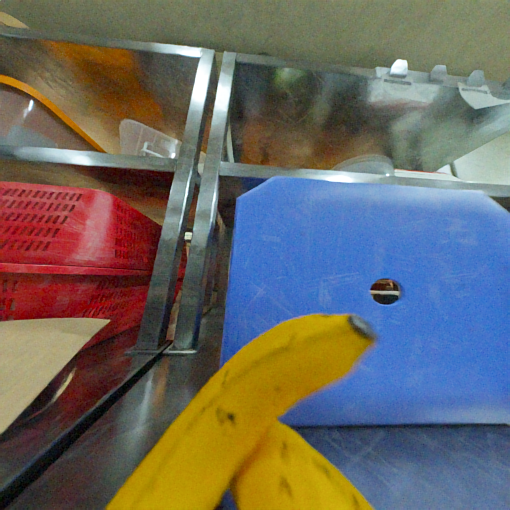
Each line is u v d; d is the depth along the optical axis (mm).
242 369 68
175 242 273
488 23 704
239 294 134
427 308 142
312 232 145
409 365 134
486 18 691
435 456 107
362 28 732
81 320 153
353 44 782
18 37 359
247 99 466
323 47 796
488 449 113
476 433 125
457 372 136
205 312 502
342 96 449
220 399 67
